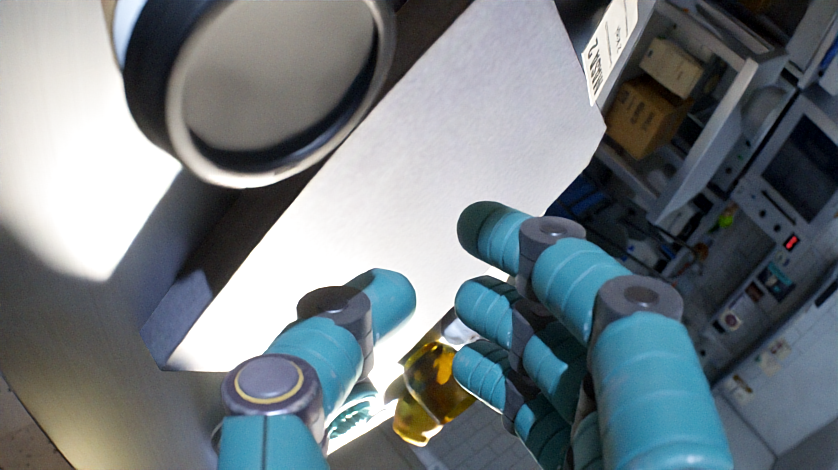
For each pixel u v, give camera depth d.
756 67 1.264
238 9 0.100
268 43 0.110
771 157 2.583
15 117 0.174
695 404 0.126
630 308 0.167
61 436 0.329
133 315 0.304
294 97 0.125
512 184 0.444
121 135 0.218
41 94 0.176
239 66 0.109
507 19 0.286
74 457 0.358
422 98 0.291
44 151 0.194
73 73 0.181
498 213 0.235
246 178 0.129
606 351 0.158
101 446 0.374
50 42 0.165
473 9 0.264
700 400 0.128
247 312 0.326
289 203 0.282
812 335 3.242
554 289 0.198
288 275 0.328
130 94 0.105
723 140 1.566
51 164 0.201
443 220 0.409
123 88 0.105
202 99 0.109
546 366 0.213
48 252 0.229
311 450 0.165
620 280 0.182
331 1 0.113
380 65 0.133
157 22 0.095
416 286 0.464
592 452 0.167
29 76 0.167
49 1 0.154
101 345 0.300
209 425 0.473
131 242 0.265
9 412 1.653
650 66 1.636
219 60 0.105
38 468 2.008
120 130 0.216
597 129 0.480
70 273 0.247
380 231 0.362
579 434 0.181
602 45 0.393
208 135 0.116
